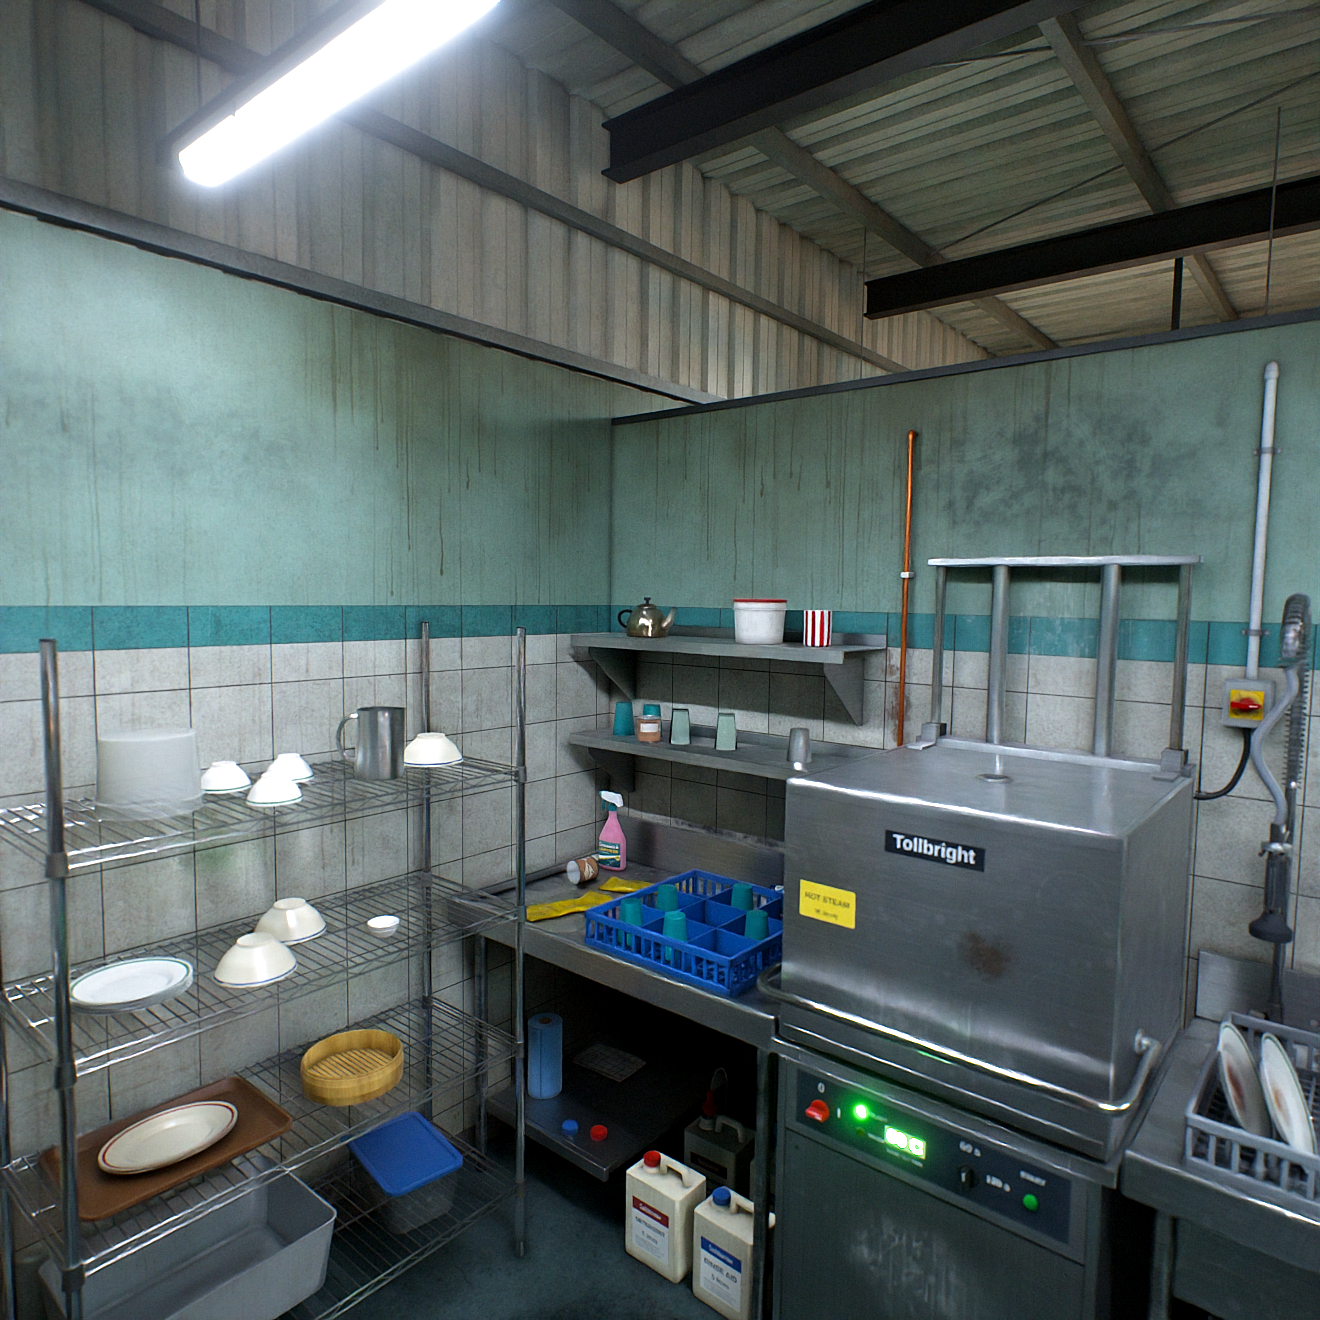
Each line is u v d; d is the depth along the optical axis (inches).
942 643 93.10
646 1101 109.50
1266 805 77.86
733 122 106.83
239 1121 79.04
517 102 110.81
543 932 95.98
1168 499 81.50
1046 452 88.11
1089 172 138.36
